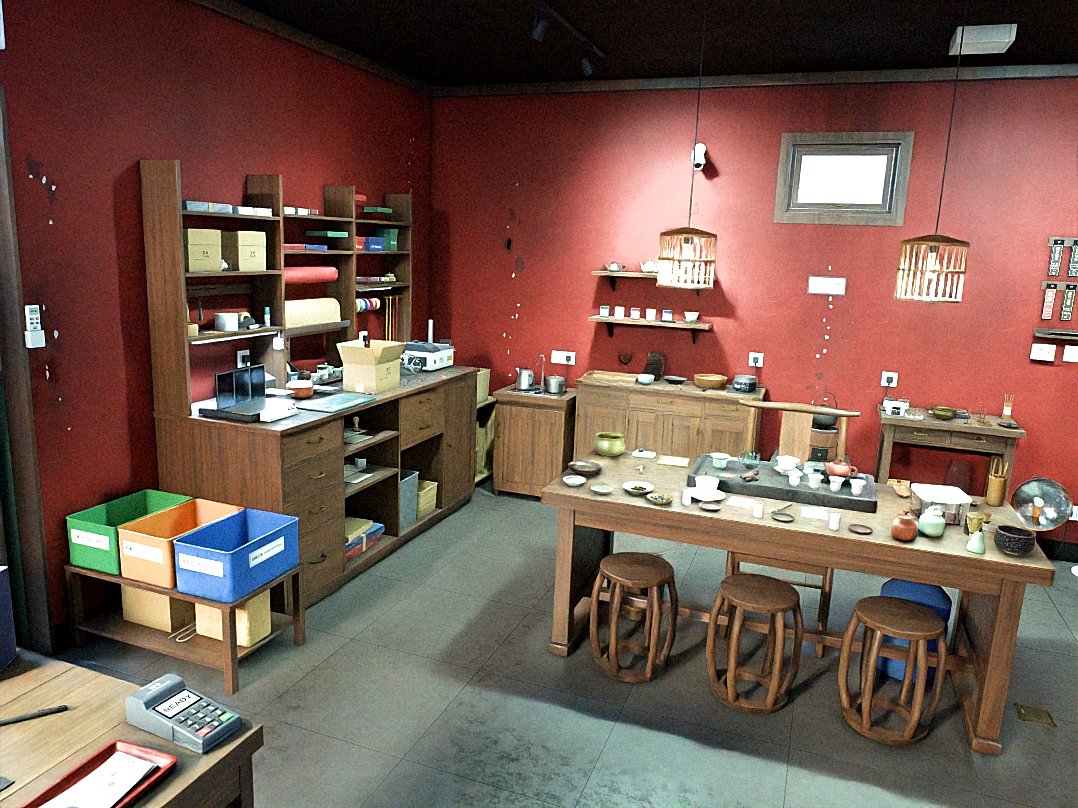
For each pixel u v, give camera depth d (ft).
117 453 10.796
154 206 10.643
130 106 10.390
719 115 15.650
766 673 10.190
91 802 3.497
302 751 8.480
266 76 12.737
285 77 13.165
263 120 12.784
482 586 12.758
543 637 11.171
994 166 14.098
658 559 10.467
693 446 15.732
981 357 14.707
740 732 9.121
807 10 11.115
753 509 9.826
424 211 18.059
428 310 18.750
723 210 15.940
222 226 12.188
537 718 9.245
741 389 15.503
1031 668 10.804
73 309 9.928
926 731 9.103
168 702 4.098
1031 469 14.725
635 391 15.972
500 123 17.337
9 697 4.307
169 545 9.502
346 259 14.533
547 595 12.522
